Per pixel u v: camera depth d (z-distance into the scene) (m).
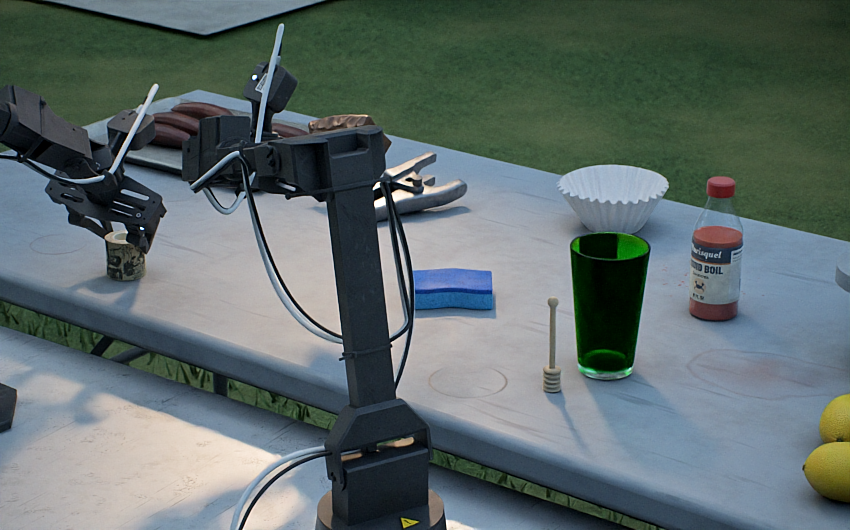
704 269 2.270
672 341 2.237
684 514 1.889
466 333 2.257
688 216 2.631
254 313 2.311
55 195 2.345
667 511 1.901
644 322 2.289
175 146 2.892
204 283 2.400
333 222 1.777
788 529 1.832
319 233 2.566
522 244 2.530
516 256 2.489
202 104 3.002
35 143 2.185
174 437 2.172
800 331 2.266
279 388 2.189
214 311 2.316
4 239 2.541
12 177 2.774
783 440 2.002
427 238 2.550
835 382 2.135
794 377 2.147
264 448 2.147
